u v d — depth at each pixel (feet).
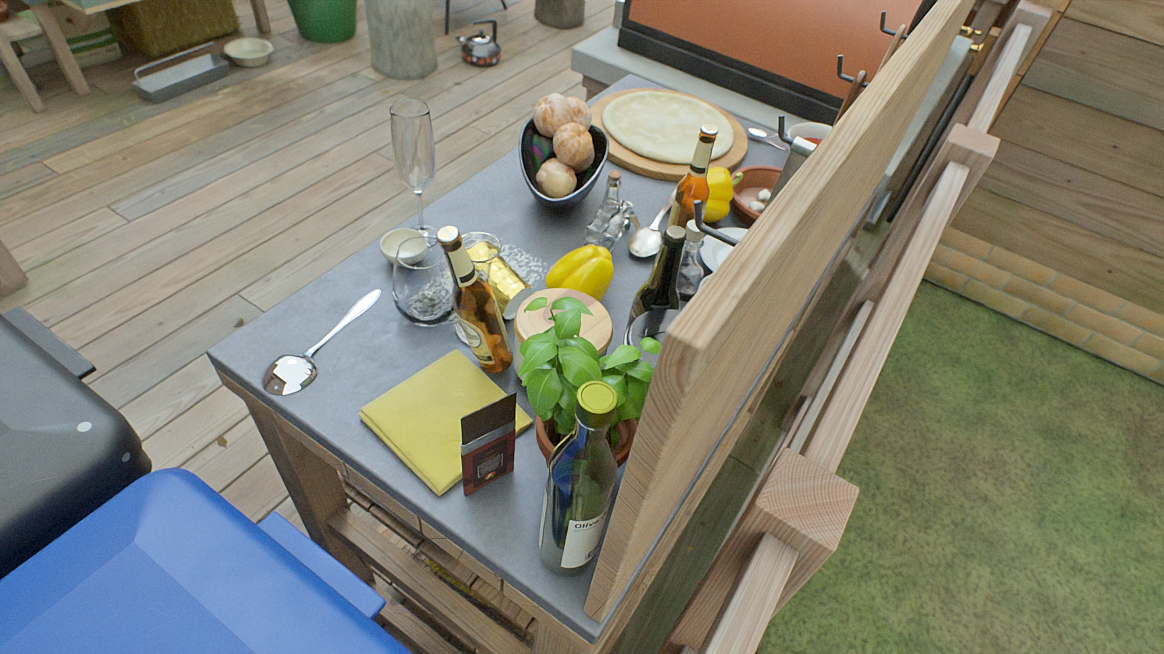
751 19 4.717
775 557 2.177
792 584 2.339
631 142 3.967
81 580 2.086
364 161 8.781
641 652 4.908
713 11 4.830
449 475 2.367
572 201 3.312
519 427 2.559
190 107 9.221
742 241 1.291
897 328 3.007
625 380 2.067
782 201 1.400
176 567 2.146
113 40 9.729
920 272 3.307
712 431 2.189
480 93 10.351
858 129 1.657
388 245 3.156
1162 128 6.110
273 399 2.569
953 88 8.197
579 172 3.627
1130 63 5.972
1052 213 7.057
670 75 5.140
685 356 1.116
